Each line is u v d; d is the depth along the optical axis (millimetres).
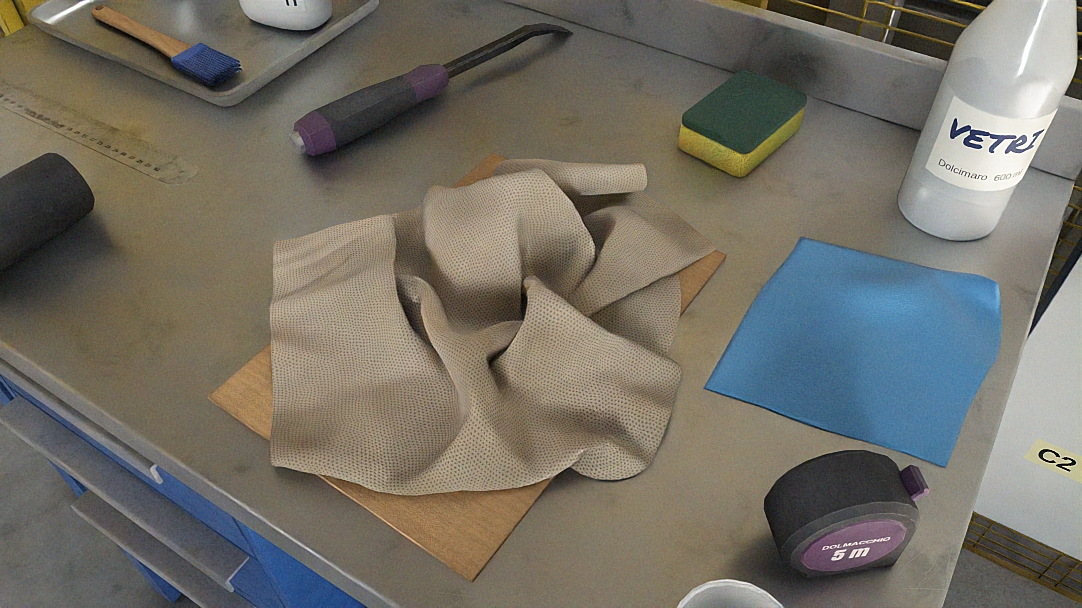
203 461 505
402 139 713
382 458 492
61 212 615
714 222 639
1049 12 503
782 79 750
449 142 709
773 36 728
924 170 604
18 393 891
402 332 534
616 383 523
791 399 529
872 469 415
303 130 677
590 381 524
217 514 726
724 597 397
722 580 389
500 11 852
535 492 484
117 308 589
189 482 521
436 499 482
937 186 599
